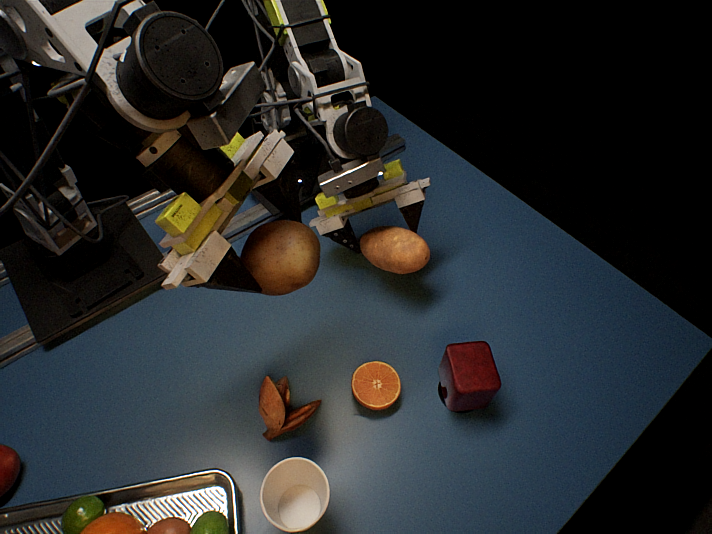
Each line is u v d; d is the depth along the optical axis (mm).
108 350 747
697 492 1188
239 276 436
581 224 2024
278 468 565
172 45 312
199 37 326
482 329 785
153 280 791
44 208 596
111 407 691
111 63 332
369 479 639
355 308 805
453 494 629
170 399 701
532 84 2681
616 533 1305
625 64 2846
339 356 750
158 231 901
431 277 848
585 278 853
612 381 732
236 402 701
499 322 793
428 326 786
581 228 2010
